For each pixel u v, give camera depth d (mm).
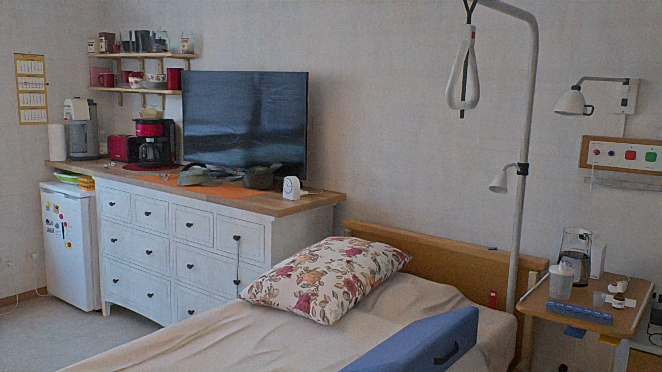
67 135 3902
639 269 2121
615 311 1702
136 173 3356
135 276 3296
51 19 3709
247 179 2885
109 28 4053
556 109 1884
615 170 2078
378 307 2162
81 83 3935
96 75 3951
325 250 2296
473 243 2525
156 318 3220
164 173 3221
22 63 3592
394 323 1980
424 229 2672
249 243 2648
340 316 1966
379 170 2786
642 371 1681
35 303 3759
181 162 3755
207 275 2876
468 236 2536
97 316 3581
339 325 1970
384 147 2750
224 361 1716
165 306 3146
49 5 3686
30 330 3357
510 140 2359
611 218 2157
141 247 3217
